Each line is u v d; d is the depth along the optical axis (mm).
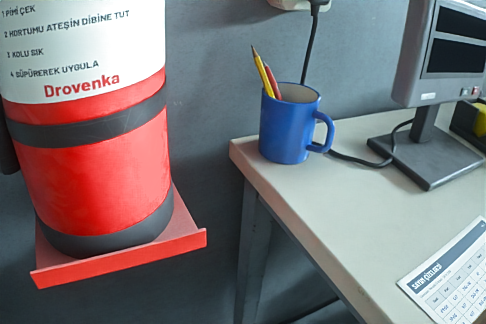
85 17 194
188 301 741
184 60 443
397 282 307
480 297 281
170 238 321
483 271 311
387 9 542
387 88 655
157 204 332
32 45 192
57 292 555
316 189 430
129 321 692
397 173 471
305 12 479
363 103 645
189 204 585
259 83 516
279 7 431
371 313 293
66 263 281
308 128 445
